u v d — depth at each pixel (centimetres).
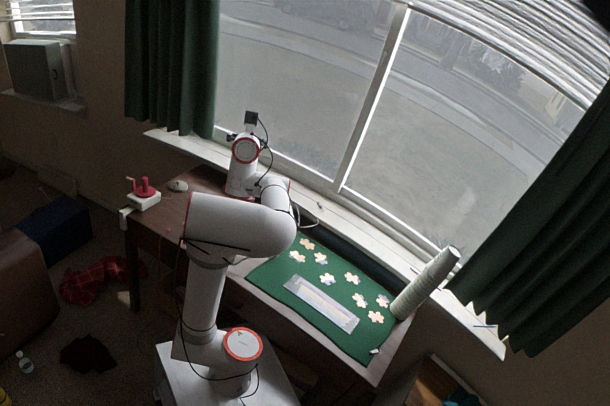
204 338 96.4
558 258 57.3
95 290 188.5
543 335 76.8
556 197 48.5
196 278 79.1
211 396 115.9
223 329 127.0
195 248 71.1
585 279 53.7
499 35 36.6
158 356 125.0
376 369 99.7
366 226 117.8
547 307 70.3
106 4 102.8
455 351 116.3
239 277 114.4
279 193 77.7
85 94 158.1
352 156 104.1
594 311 59.1
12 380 173.3
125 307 191.4
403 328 106.8
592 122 28.7
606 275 46.1
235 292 118.7
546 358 82.7
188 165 155.2
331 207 121.8
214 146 140.1
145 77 120.3
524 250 67.8
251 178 89.5
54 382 172.6
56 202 196.6
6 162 266.8
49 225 186.9
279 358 171.8
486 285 82.0
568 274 56.7
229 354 98.0
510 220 64.8
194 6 80.7
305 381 166.4
